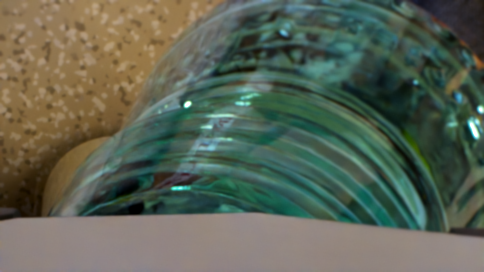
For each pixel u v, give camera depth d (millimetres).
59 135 499
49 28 481
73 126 497
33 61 487
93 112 495
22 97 492
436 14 478
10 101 493
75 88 491
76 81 490
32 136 499
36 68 488
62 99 493
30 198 510
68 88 491
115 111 495
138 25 481
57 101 493
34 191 508
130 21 480
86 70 488
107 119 496
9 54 486
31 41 483
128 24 481
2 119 496
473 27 480
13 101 493
